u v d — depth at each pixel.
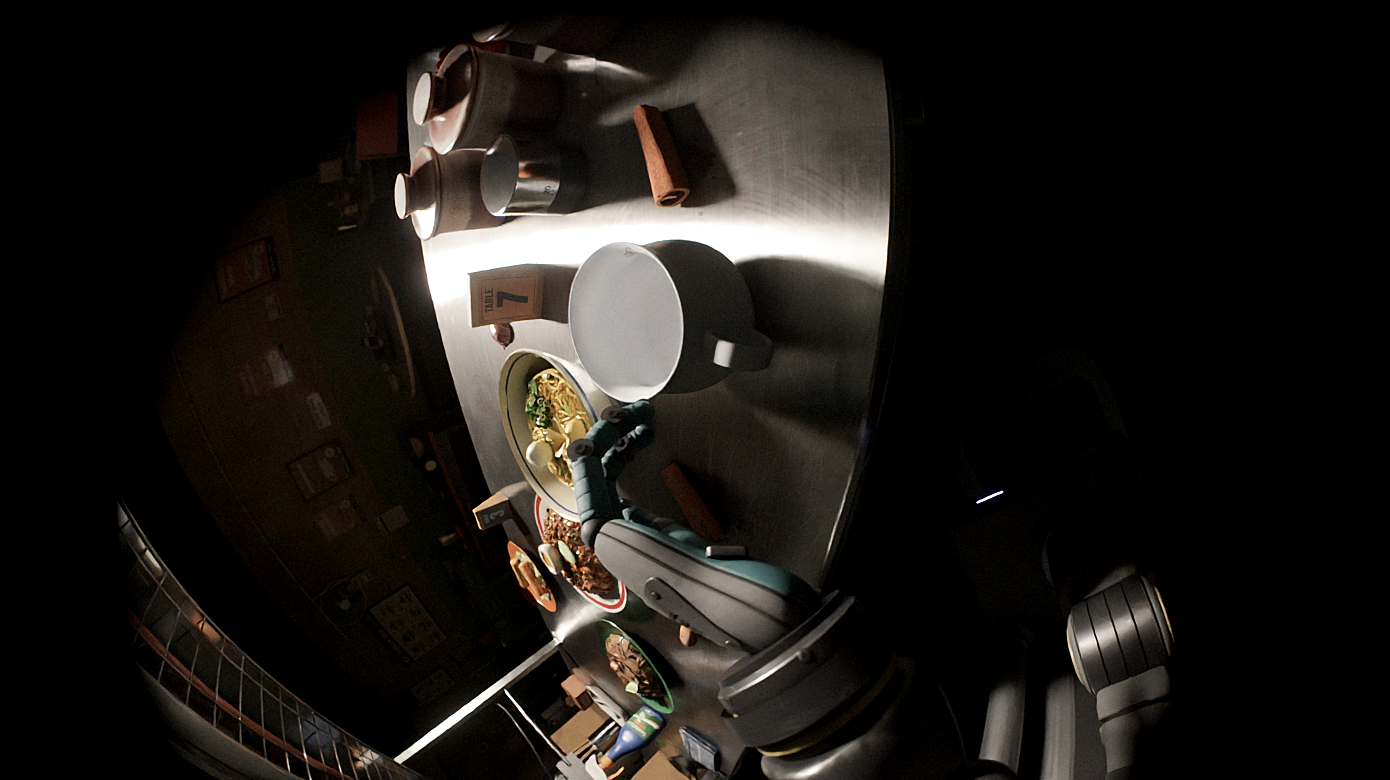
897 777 0.068
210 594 1.488
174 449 1.007
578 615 0.780
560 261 0.266
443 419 2.476
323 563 2.298
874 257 0.127
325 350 1.745
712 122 0.123
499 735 3.937
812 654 0.085
